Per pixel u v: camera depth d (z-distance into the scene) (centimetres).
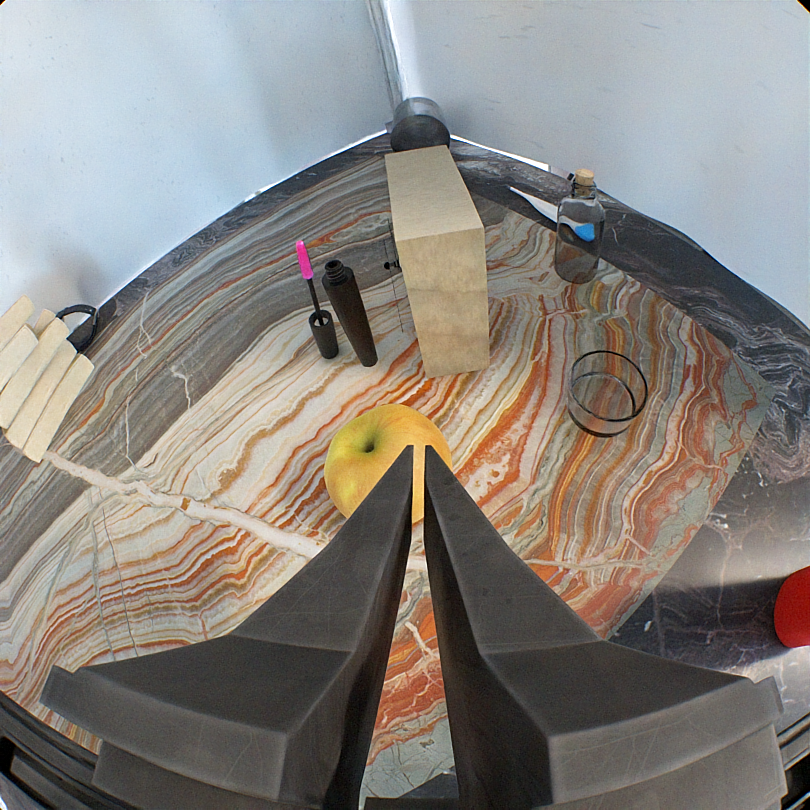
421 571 23.1
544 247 36.1
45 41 18.3
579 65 30.4
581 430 25.9
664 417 25.1
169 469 30.2
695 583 19.1
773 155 19.1
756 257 27.5
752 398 24.0
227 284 41.9
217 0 29.0
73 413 36.8
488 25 33.1
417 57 46.6
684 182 30.8
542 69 34.2
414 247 20.6
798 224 21.2
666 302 30.3
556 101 36.9
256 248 44.7
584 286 32.6
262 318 37.4
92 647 22.4
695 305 29.8
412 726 18.1
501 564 5.8
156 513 28.2
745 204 25.2
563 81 33.9
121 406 35.4
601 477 24.0
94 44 23.8
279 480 28.0
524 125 42.8
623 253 34.5
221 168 48.3
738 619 16.9
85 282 45.2
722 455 22.6
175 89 35.7
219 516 27.2
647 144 30.8
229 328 37.7
